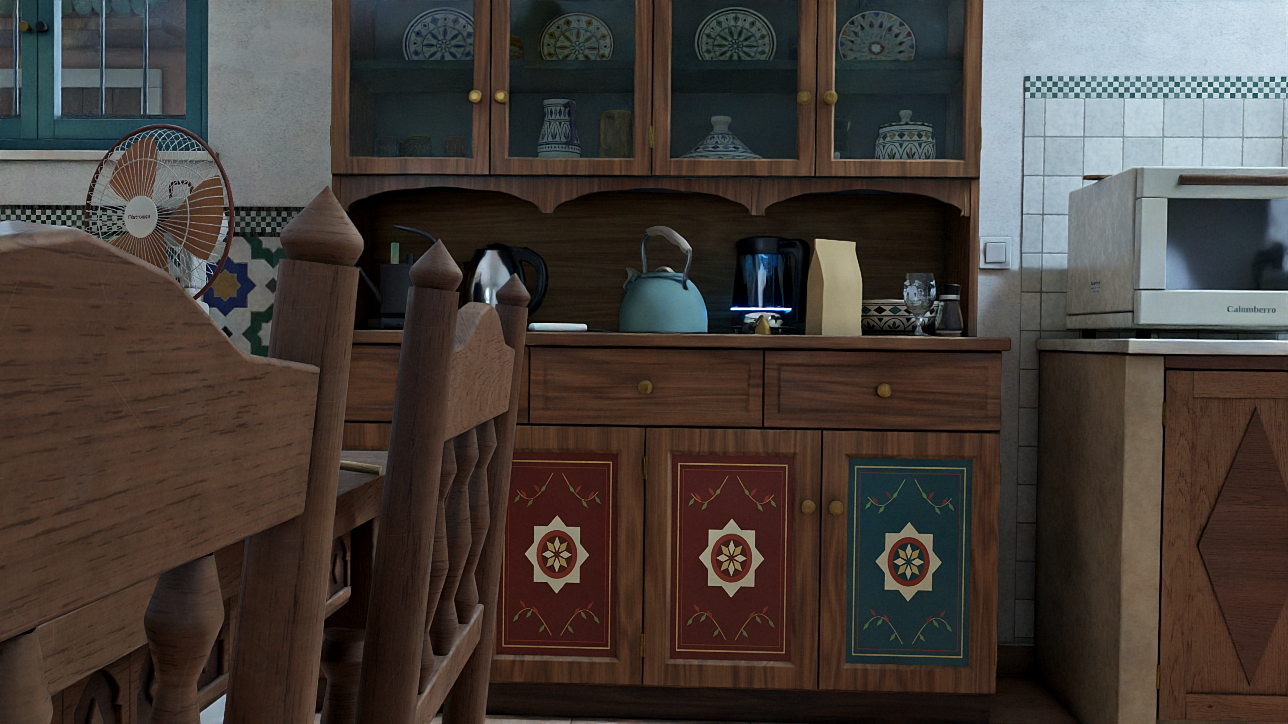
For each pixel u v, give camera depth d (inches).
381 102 108.05
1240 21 115.68
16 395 10.12
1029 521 117.64
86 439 11.35
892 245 117.33
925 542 100.64
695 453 101.35
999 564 117.99
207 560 14.85
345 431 102.58
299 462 17.40
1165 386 93.64
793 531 101.14
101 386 11.51
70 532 11.26
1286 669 93.88
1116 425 95.50
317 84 120.22
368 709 27.89
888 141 109.80
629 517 101.56
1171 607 93.89
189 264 101.62
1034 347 117.23
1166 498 93.72
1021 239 117.17
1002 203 117.18
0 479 10.04
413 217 119.58
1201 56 115.94
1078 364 105.26
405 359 27.87
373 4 118.83
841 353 100.37
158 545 13.15
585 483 101.94
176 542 13.60
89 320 11.14
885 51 116.07
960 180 106.08
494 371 37.86
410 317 27.86
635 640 101.77
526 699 103.66
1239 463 93.46
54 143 123.69
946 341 99.07
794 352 100.56
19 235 10.03
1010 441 117.67
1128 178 97.79
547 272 112.63
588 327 118.97
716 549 101.52
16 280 9.92
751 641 101.55
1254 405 93.54
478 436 39.41
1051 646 112.12
